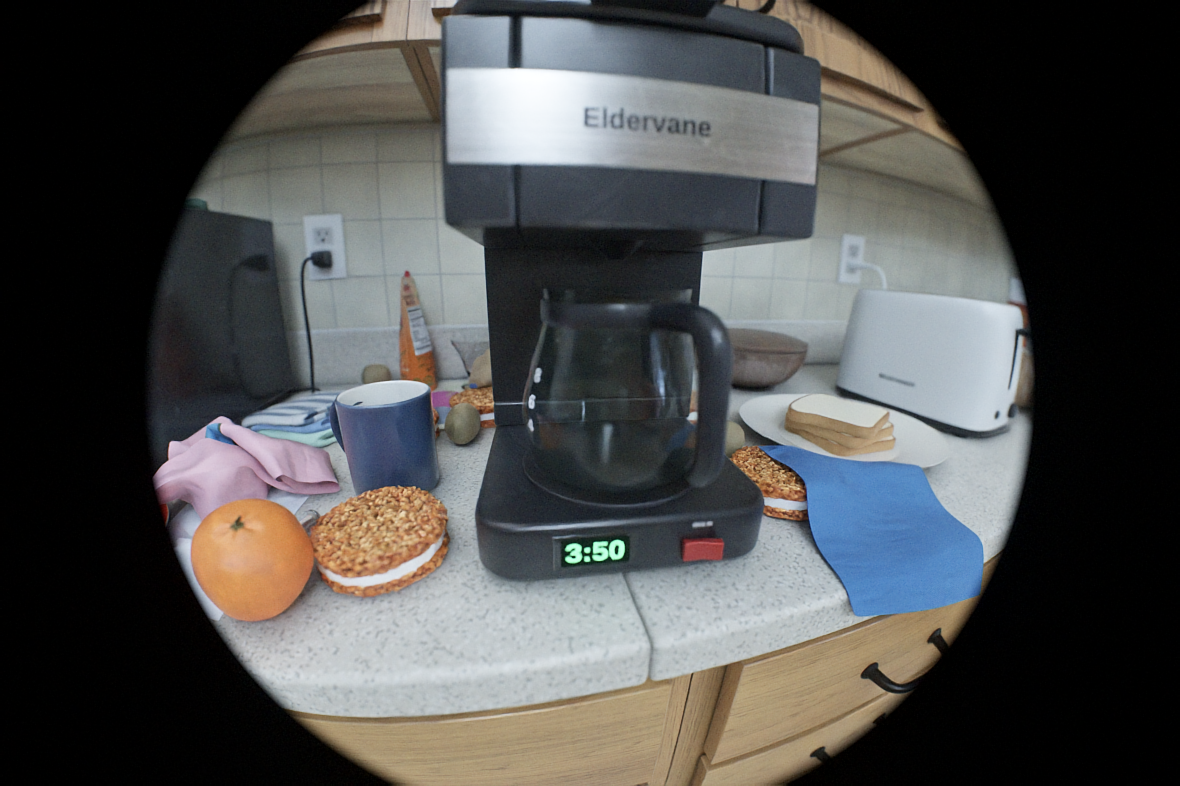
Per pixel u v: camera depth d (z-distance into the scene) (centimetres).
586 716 23.3
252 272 51.5
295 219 62.2
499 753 23.0
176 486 25.3
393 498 29.1
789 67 18.2
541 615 22.4
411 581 24.0
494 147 17.7
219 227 42.9
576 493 26.0
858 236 84.8
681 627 21.5
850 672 29.2
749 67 18.0
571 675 19.8
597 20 16.6
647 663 20.9
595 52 17.0
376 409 30.1
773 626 22.2
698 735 30.3
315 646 18.9
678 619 22.1
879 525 29.7
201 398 40.5
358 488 32.5
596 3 16.1
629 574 25.9
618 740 24.9
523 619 22.1
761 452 37.3
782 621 22.2
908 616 28.8
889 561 25.5
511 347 36.3
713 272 80.7
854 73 43.6
